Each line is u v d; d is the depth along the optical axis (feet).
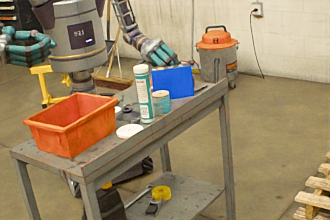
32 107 14.461
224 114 7.384
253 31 14.409
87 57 9.057
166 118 6.221
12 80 17.269
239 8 14.400
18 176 6.220
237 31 14.758
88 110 6.438
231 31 14.893
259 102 12.827
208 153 10.585
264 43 14.333
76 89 9.656
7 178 10.534
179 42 16.334
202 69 13.968
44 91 14.395
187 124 6.703
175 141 11.304
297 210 8.189
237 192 9.045
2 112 14.379
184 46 16.267
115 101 6.099
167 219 7.329
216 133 11.438
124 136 6.010
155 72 6.858
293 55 13.881
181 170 10.048
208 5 15.045
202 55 13.716
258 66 14.772
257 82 14.200
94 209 5.444
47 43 6.079
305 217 7.976
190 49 16.159
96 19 9.047
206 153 10.596
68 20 8.713
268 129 11.304
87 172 5.260
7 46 5.911
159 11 16.352
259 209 8.457
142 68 6.000
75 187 9.380
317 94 12.868
